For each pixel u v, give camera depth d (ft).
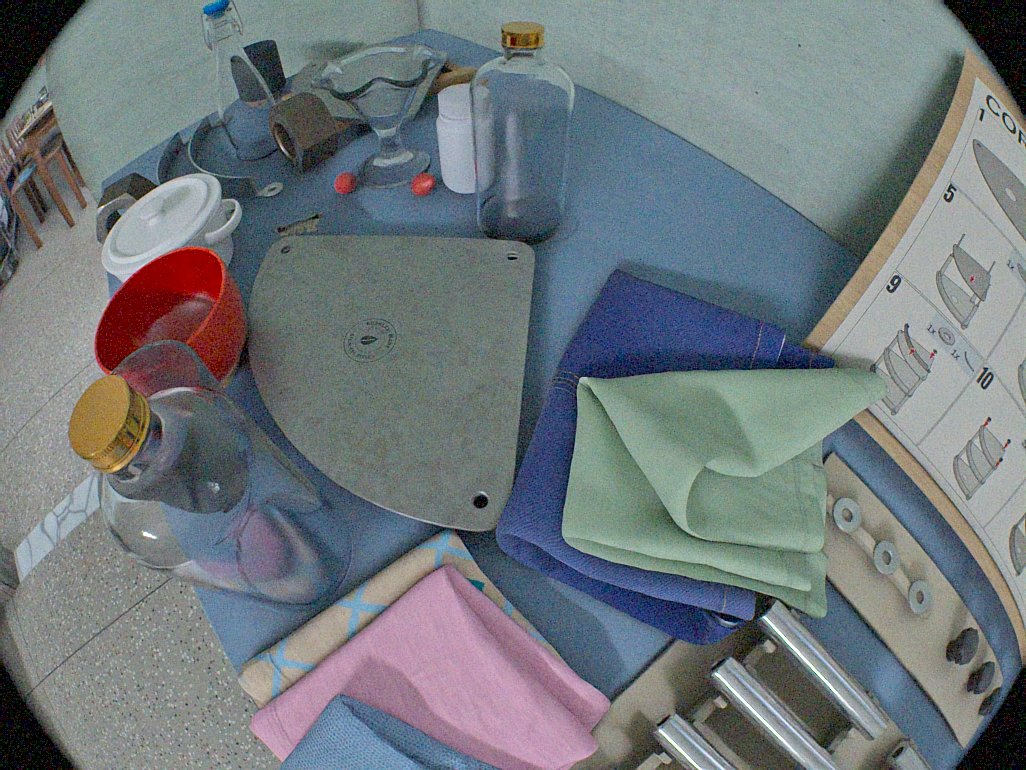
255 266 1.323
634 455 0.894
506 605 0.822
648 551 0.803
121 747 2.183
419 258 1.221
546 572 0.876
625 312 1.143
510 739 0.690
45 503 3.250
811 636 0.707
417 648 0.755
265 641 0.801
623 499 0.868
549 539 0.815
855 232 1.404
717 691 0.716
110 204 1.201
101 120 1.652
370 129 1.727
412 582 0.832
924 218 0.819
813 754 0.581
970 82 0.576
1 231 4.647
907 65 0.855
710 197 1.503
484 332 1.096
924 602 0.762
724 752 0.682
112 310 0.932
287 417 0.979
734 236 1.399
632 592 0.849
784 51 1.192
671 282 1.284
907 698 0.686
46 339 4.340
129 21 1.328
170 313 1.104
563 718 0.683
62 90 1.276
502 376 1.035
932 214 0.802
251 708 2.618
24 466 3.426
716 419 0.956
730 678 0.677
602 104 1.840
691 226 1.414
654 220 1.422
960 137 0.679
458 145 1.299
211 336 0.900
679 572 0.796
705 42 1.403
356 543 0.916
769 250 1.374
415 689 0.726
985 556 0.770
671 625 0.811
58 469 3.455
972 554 0.802
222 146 1.749
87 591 2.886
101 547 3.115
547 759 0.675
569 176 1.535
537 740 0.682
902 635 0.758
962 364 0.821
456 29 2.385
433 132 1.696
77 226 5.591
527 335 1.092
